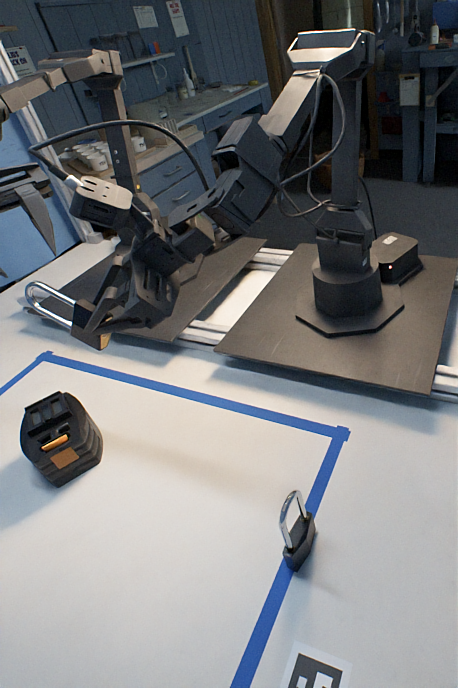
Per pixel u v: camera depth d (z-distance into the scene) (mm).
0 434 674
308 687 393
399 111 3795
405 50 3032
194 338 777
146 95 2585
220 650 422
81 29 2140
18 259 1075
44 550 518
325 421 637
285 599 453
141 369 767
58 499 572
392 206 3197
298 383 704
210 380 729
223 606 453
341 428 623
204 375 740
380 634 421
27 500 575
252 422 648
